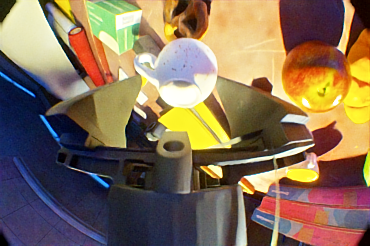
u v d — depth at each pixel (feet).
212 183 0.199
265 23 0.170
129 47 0.492
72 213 2.659
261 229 2.966
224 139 0.743
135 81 0.259
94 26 0.329
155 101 1.088
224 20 0.235
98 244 2.346
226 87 0.251
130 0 0.261
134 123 6.840
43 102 6.864
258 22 0.181
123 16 0.271
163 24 0.349
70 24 0.400
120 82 0.197
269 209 0.754
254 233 3.047
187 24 0.293
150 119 1.791
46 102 7.148
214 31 0.288
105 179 9.197
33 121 3.957
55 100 7.973
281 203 0.681
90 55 0.767
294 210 0.504
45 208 1.558
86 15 0.341
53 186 2.918
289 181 0.700
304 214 0.390
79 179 5.641
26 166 1.693
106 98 0.167
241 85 0.191
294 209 0.511
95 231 2.835
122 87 0.209
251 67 0.325
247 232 3.342
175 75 0.216
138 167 0.179
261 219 0.708
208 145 0.946
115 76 1.164
